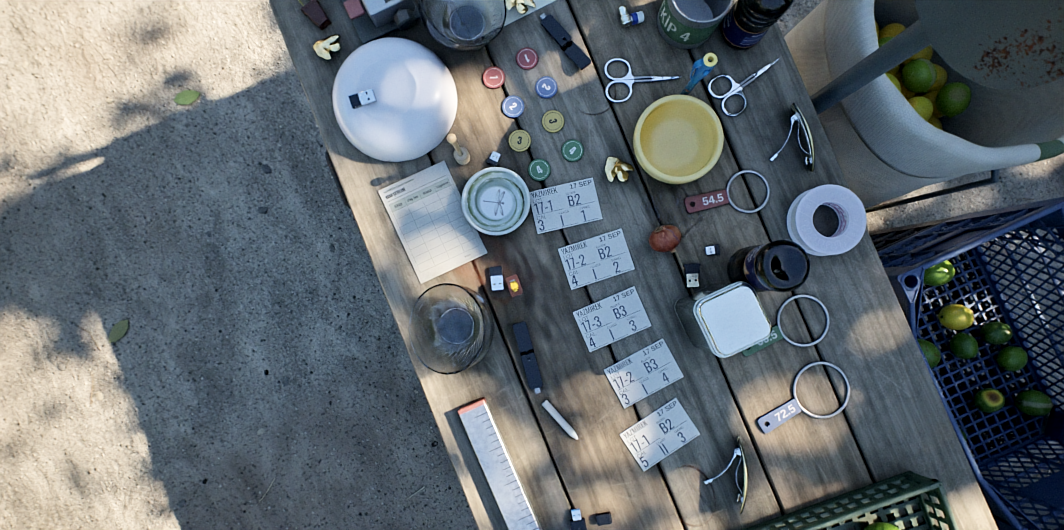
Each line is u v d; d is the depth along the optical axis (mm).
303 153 1615
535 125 831
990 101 1112
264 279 1600
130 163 1615
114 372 1589
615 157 829
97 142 1617
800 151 829
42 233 1607
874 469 811
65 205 1610
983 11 564
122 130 1618
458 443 812
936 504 772
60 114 1620
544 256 824
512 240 824
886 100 827
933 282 1241
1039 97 998
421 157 829
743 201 827
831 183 827
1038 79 538
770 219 825
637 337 818
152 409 1585
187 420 1585
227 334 1594
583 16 838
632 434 811
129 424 1583
